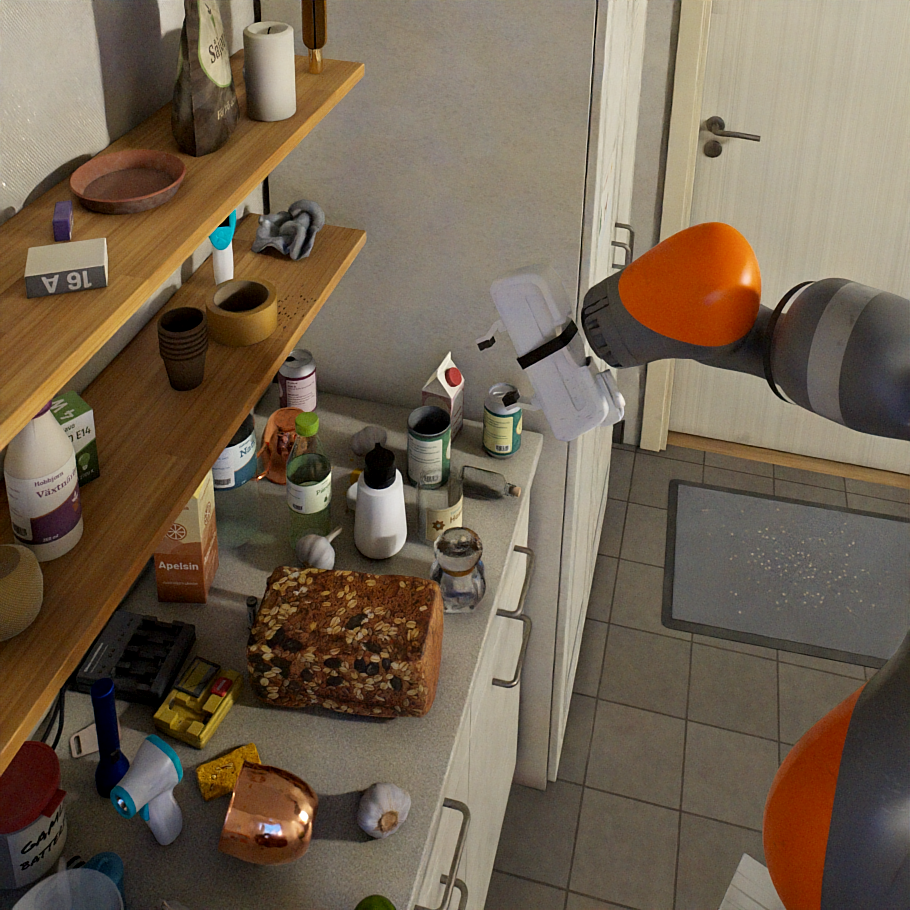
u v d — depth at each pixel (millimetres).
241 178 1283
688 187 2813
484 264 1786
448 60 1681
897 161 2741
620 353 1157
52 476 1073
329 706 1329
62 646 1010
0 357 946
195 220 1185
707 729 2287
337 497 1689
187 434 1288
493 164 1722
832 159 2780
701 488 2949
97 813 1220
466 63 1676
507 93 1676
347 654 1293
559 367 1211
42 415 1064
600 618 2543
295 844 1148
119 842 1191
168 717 1307
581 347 1226
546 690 2061
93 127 1321
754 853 2050
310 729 1324
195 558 1464
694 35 2664
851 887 862
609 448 2746
